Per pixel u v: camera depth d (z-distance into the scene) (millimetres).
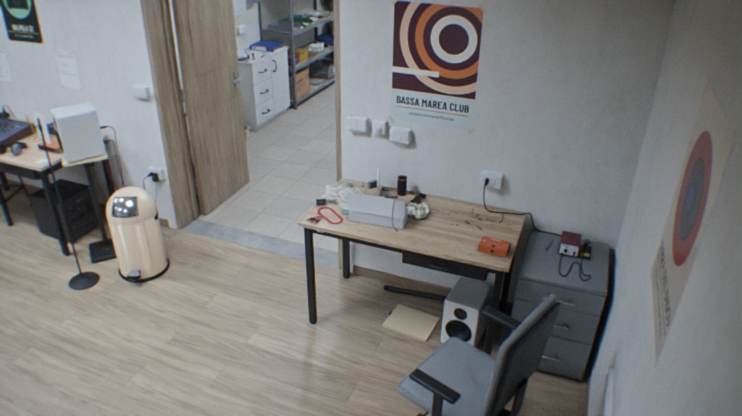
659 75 2765
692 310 1313
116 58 4029
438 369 2664
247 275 4071
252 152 5960
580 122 3046
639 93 2864
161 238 4007
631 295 2328
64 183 4479
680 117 1977
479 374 2638
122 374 3197
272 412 2995
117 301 3775
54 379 3137
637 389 1764
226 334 3523
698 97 1717
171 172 4341
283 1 7181
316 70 7940
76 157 3777
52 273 4030
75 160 3781
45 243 4374
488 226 3235
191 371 3239
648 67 2791
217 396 3081
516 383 2322
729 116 1309
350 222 3253
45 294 3814
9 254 4226
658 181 2215
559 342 3105
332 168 5645
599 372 2826
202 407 3009
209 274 4071
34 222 4651
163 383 3150
